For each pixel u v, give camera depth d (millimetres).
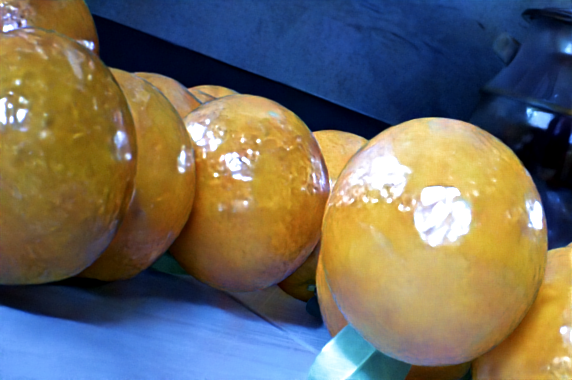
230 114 532
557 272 458
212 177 519
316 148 550
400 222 405
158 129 480
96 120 394
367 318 418
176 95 587
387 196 408
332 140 608
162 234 485
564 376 441
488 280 410
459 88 1530
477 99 1549
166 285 573
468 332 416
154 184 475
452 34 1509
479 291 409
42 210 383
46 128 381
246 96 548
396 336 417
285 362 499
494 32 1547
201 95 669
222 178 519
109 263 476
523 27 1572
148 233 479
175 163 484
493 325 419
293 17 1377
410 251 404
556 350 443
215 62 1348
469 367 507
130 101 477
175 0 1289
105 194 399
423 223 404
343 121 1460
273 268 539
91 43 583
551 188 1310
